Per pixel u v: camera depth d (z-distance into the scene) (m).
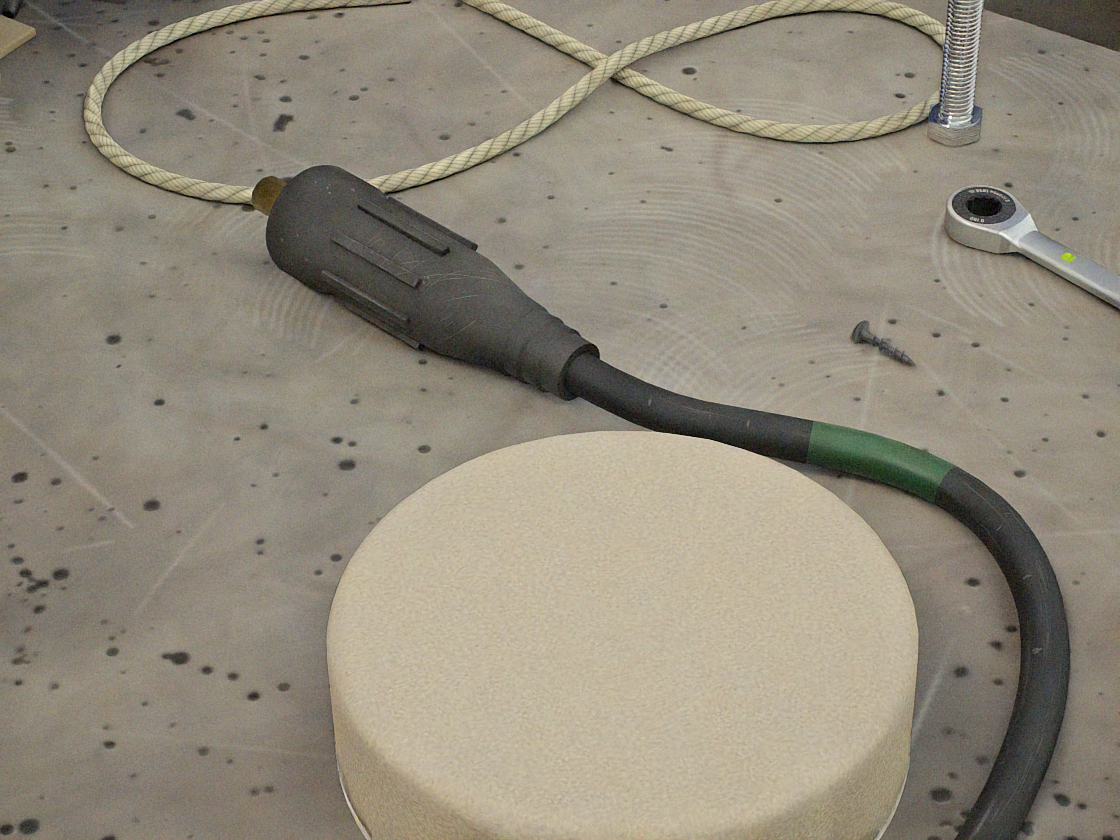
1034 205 0.887
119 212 0.892
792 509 0.706
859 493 0.777
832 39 0.969
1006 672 0.720
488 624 0.674
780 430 0.775
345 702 0.658
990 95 0.939
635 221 0.884
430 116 0.934
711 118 0.924
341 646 0.670
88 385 0.822
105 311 0.850
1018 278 0.856
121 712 0.714
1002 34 0.970
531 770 0.636
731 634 0.670
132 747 0.704
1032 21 2.650
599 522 0.703
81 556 0.762
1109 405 0.806
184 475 0.788
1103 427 0.799
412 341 0.826
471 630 0.673
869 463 0.772
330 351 0.833
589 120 0.930
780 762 0.637
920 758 0.697
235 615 0.742
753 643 0.668
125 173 0.910
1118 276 0.846
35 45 0.975
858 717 0.648
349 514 0.774
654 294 0.853
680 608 0.678
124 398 0.816
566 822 0.624
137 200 0.897
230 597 0.748
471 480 0.717
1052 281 0.855
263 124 0.932
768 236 0.876
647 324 0.841
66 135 0.929
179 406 0.813
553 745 0.642
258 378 0.823
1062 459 0.788
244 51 0.969
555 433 0.800
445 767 0.637
